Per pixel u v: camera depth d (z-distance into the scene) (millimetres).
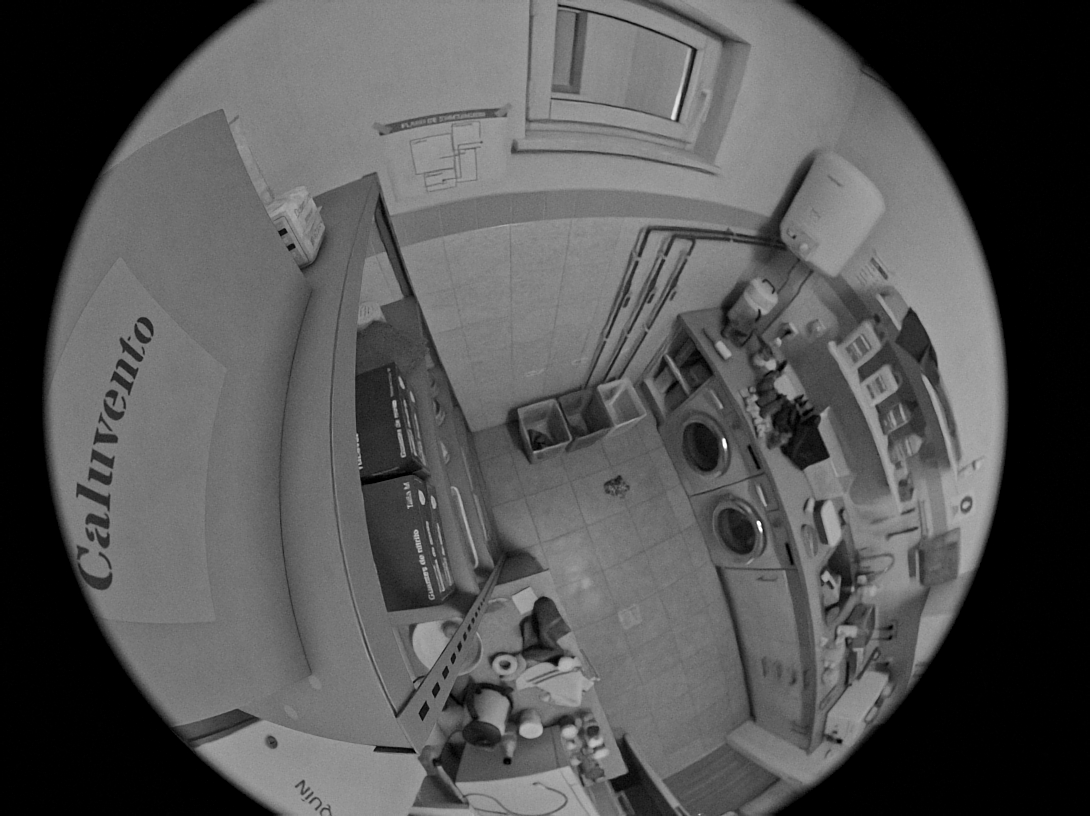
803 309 1036
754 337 1392
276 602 105
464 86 338
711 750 699
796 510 907
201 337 95
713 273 1172
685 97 454
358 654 111
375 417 488
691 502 1780
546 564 1627
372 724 83
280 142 272
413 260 722
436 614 439
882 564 501
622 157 581
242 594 81
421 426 621
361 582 146
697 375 1583
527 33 237
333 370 206
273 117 210
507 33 232
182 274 71
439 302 903
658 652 1303
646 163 604
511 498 1822
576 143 508
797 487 960
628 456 1973
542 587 823
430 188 548
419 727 96
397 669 126
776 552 1000
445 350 1139
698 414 1517
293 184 377
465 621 317
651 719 1016
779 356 1208
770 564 1035
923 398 366
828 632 545
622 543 1688
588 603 1504
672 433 1873
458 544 508
